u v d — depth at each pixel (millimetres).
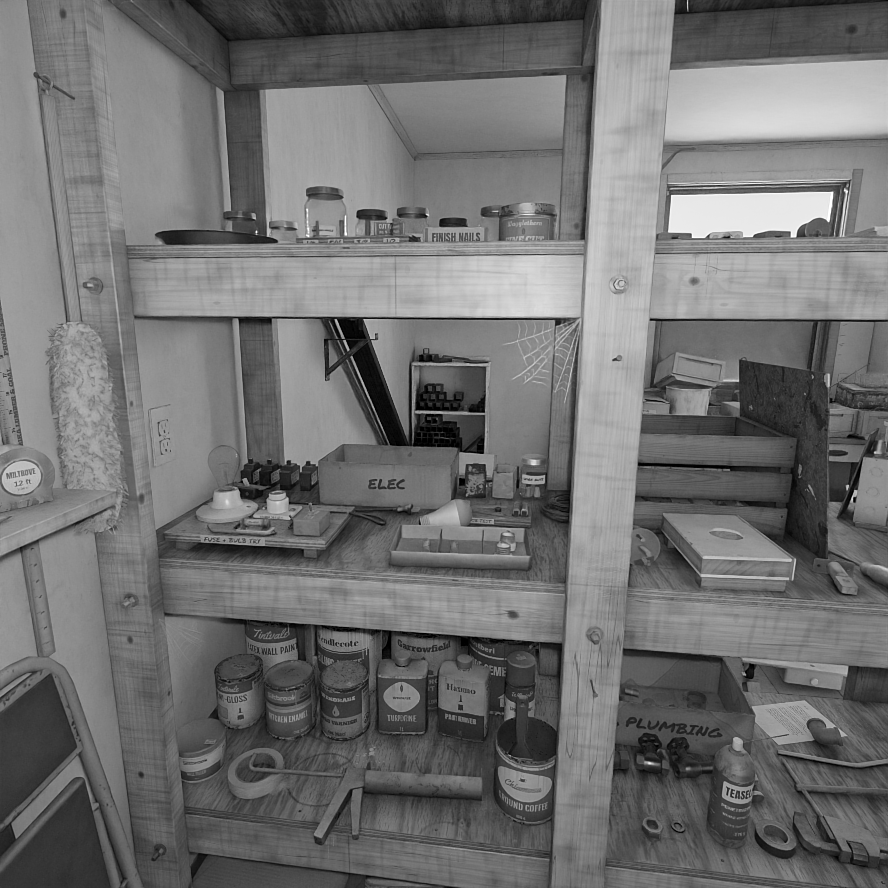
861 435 3230
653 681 1452
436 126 3244
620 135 729
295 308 869
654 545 965
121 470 885
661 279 792
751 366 1219
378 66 1229
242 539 998
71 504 659
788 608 865
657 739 1231
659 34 700
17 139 808
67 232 797
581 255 800
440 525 1126
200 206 1277
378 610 956
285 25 1194
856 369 3713
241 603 988
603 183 743
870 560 996
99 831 859
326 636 1384
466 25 1189
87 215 843
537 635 927
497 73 1211
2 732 730
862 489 1175
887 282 757
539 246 804
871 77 2568
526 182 3743
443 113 3042
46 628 857
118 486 869
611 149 733
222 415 1405
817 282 768
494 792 1113
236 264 867
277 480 1436
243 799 1114
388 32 1213
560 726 914
